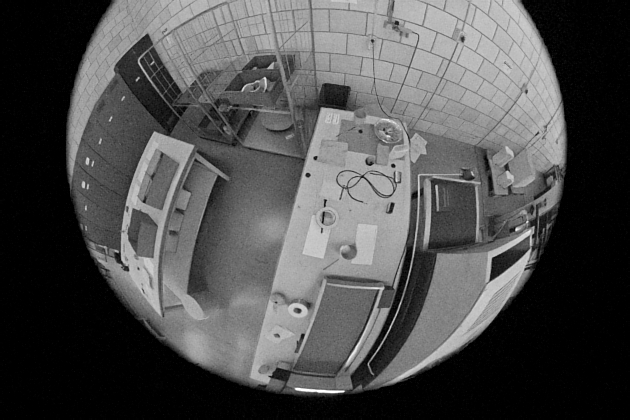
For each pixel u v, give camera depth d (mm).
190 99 1341
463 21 583
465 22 559
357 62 1381
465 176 837
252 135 1845
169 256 979
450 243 622
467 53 804
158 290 376
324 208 774
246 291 1053
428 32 860
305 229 778
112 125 838
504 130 1168
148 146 1172
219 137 1870
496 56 589
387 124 1095
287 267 668
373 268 635
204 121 1926
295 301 526
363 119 1056
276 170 1775
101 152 617
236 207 1559
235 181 1722
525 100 572
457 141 1811
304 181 921
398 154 901
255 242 1362
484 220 1128
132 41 838
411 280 554
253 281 1128
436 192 809
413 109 1666
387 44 1120
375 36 1062
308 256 700
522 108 687
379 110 1502
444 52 937
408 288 534
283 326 448
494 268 249
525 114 687
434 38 878
